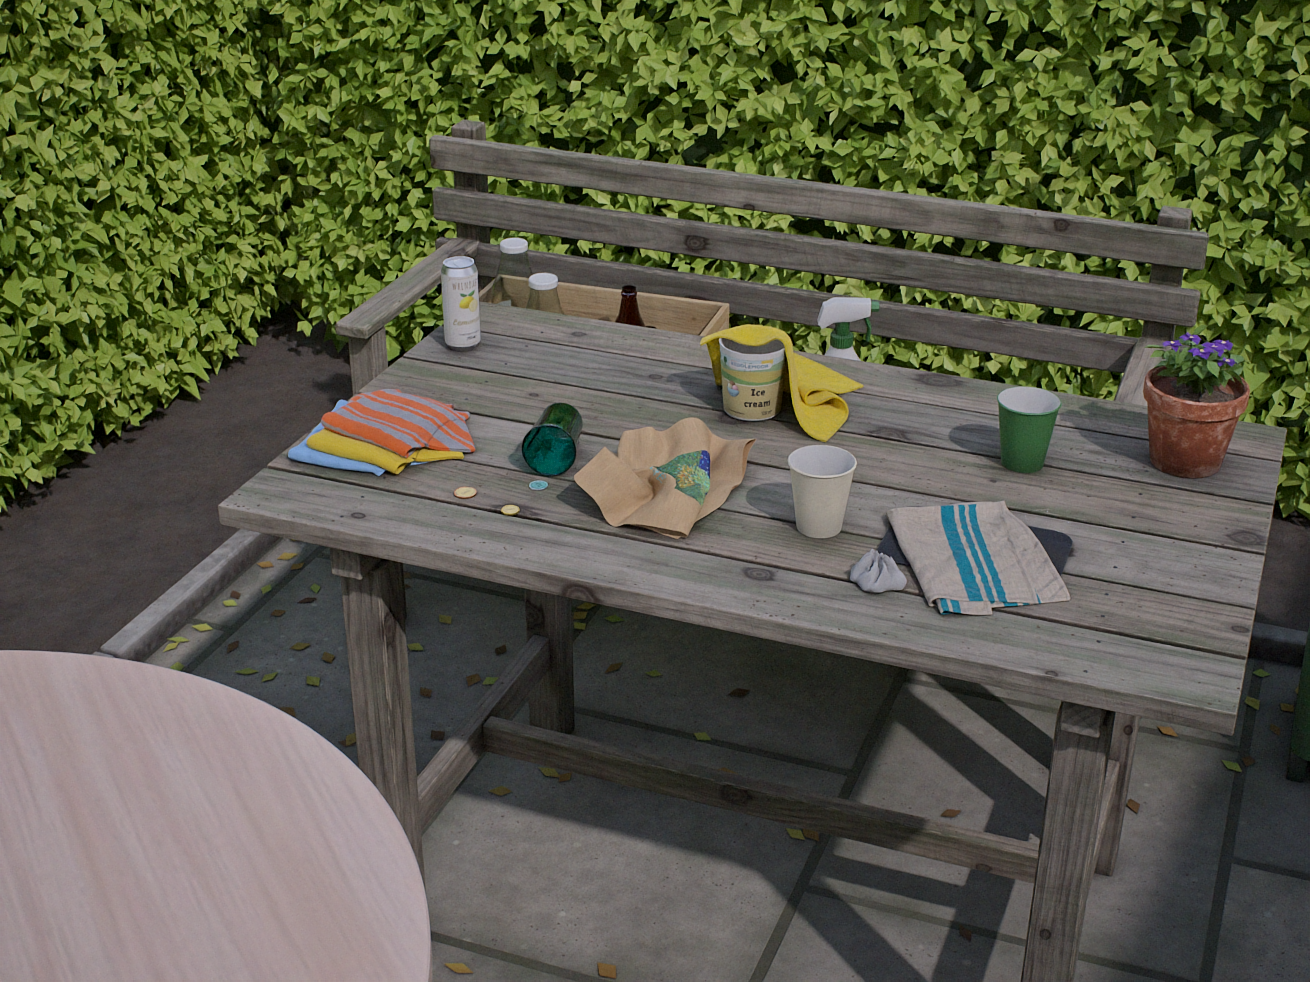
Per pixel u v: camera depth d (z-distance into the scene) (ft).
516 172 10.805
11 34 11.474
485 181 11.134
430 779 8.593
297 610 11.250
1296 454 11.860
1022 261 12.117
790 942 8.647
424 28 12.691
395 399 8.030
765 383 8.009
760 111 11.964
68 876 5.244
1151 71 10.971
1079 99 11.549
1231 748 10.016
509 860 9.171
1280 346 11.581
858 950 8.598
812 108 12.066
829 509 7.125
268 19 14.094
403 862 5.309
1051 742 10.062
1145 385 7.623
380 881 5.235
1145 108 11.095
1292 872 9.095
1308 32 10.601
